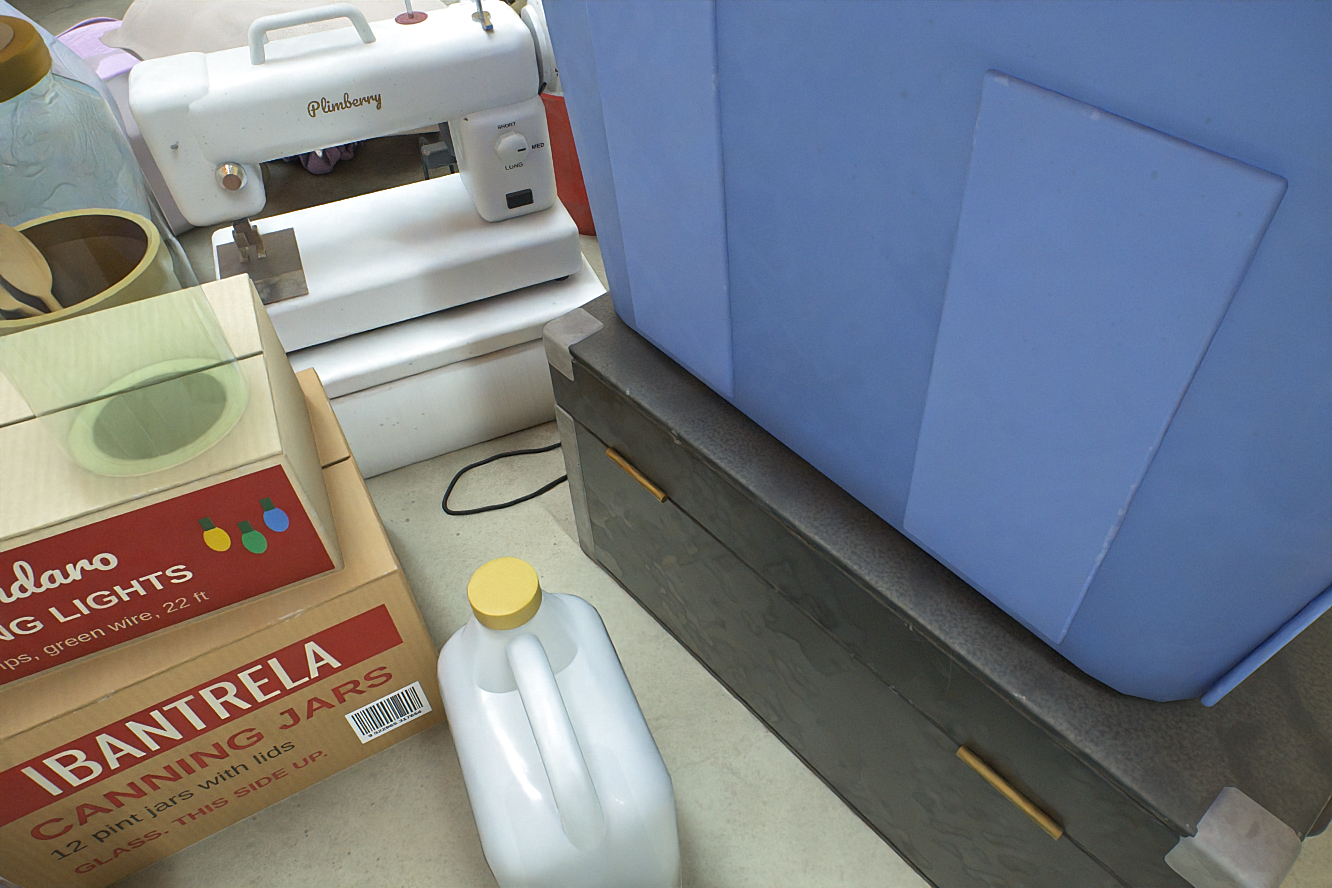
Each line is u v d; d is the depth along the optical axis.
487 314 0.969
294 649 0.654
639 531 0.787
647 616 0.880
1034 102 0.318
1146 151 0.296
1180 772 0.456
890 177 0.396
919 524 0.525
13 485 0.547
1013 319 0.381
